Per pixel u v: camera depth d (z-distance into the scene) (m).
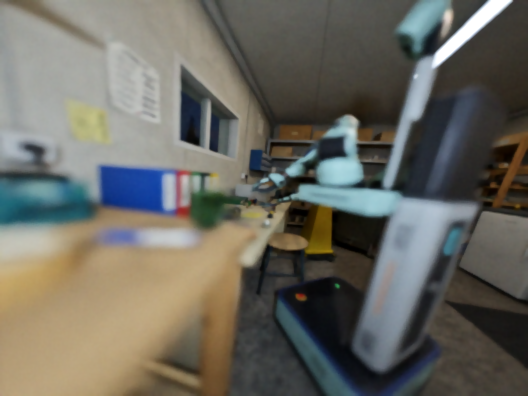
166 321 0.131
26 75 0.433
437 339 0.917
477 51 1.218
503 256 1.413
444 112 0.411
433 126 0.429
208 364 0.435
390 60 1.363
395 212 0.490
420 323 0.560
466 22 1.018
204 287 0.182
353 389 0.500
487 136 0.444
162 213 0.556
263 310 1.033
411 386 0.566
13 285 0.133
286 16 1.060
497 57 1.258
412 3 0.935
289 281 1.350
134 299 0.149
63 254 0.162
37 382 0.088
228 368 0.461
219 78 1.238
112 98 0.614
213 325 0.405
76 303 0.140
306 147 3.084
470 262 1.664
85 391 0.086
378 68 1.464
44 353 0.102
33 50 0.437
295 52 1.350
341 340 0.654
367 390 0.499
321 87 1.816
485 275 1.518
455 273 1.683
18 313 0.127
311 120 2.800
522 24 1.006
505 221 1.441
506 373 0.766
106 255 0.221
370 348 0.549
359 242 1.969
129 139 0.704
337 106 2.232
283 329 0.832
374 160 2.473
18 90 0.426
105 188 0.593
